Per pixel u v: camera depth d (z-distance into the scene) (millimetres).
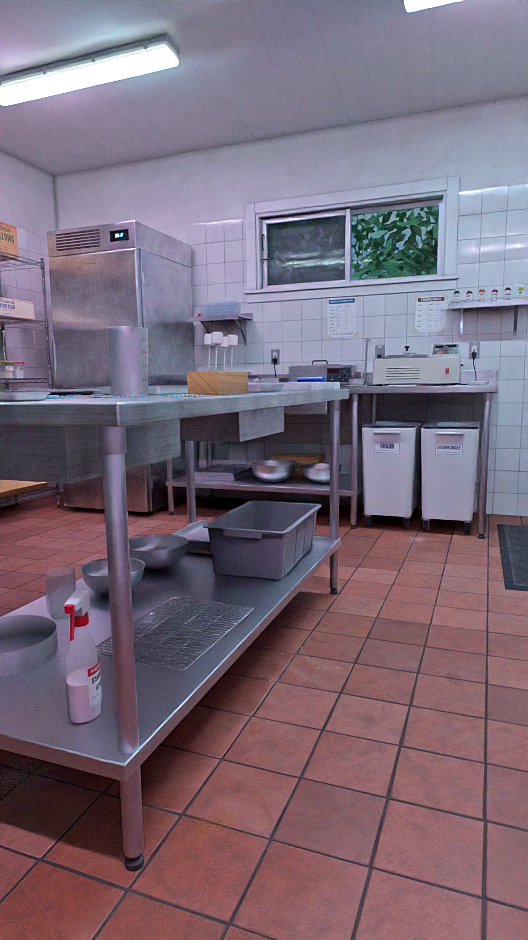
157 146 4439
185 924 1027
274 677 1889
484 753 1490
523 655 2016
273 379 4152
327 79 3494
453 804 1311
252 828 1248
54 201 5034
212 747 1527
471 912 1044
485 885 1099
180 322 4498
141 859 1151
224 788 1372
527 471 4026
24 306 4196
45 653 1465
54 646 1506
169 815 1289
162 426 1557
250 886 1103
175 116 3948
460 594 2597
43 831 1247
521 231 3826
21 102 3724
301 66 3347
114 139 4303
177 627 1668
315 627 2273
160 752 1509
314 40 3095
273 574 2052
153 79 3466
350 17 2904
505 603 2485
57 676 1396
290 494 4667
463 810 1292
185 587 1997
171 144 4406
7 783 1399
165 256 4254
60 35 3019
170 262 4323
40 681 1373
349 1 2782
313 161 4232
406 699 1747
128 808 1118
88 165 4802
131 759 1087
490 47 3183
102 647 1547
